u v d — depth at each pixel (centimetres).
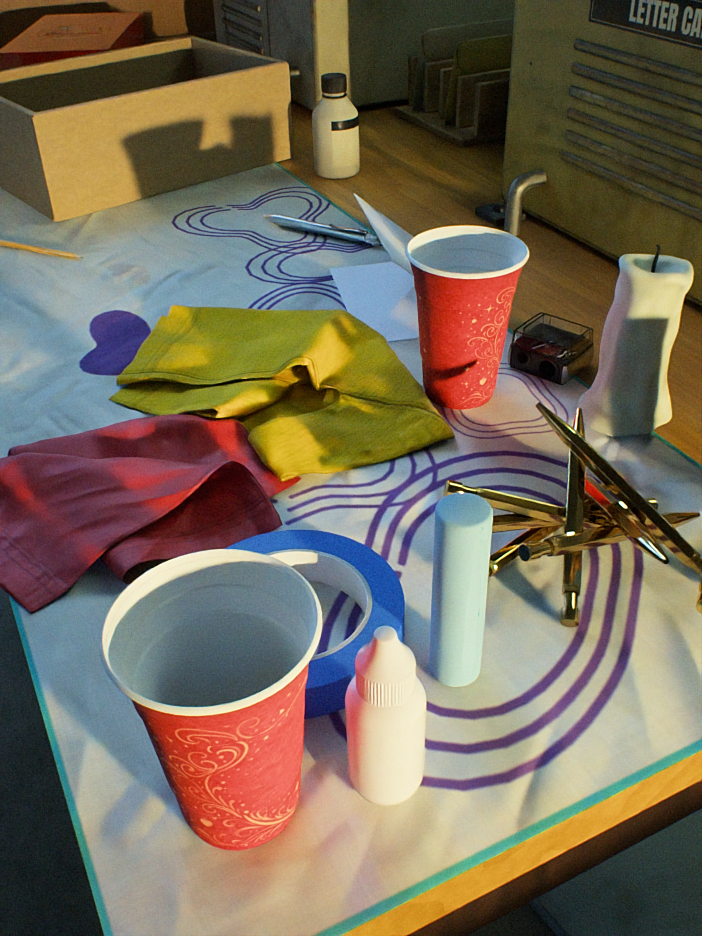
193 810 36.0
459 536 38.7
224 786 34.0
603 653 45.9
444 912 38.4
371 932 36.3
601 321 74.8
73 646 47.1
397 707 35.8
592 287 79.9
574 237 86.8
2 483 56.8
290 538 50.3
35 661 46.4
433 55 118.3
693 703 43.2
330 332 68.6
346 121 100.4
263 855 37.5
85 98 111.2
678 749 41.2
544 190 88.5
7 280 83.9
